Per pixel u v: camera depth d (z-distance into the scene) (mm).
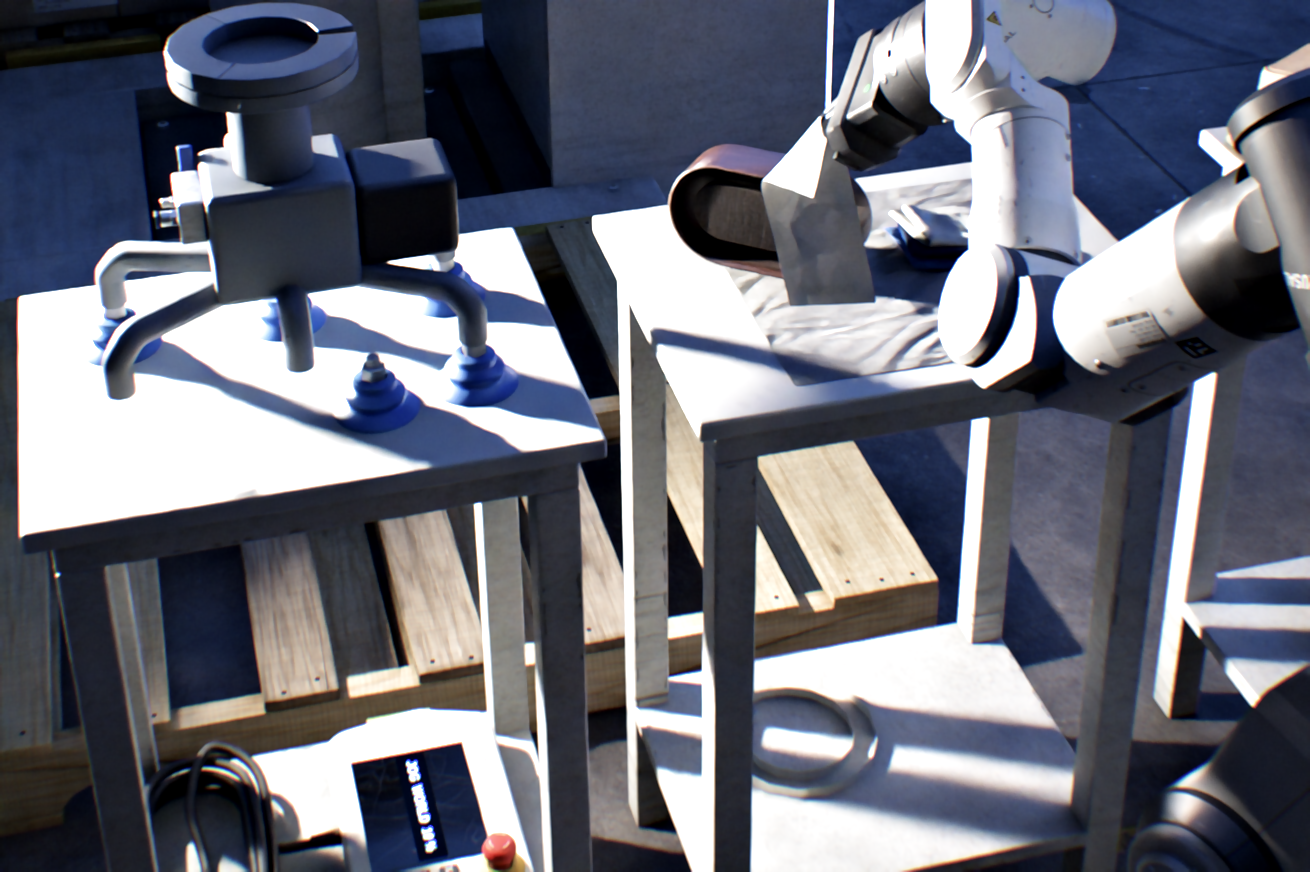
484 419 1771
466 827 2104
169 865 2125
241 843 2149
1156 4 4450
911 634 2412
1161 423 1910
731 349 1859
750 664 1919
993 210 1349
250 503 1681
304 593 2587
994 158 1373
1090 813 2124
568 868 1979
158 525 1669
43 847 2390
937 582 2587
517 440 1743
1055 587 2757
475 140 3893
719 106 3607
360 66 3613
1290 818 1473
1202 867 1504
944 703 2309
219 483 1699
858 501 2728
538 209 3532
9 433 2910
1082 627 2685
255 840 2095
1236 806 1517
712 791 1985
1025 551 2825
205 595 2782
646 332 1910
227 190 1724
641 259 2004
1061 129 1385
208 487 1694
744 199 1952
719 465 1807
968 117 1406
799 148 1690
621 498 2950
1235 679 2349
